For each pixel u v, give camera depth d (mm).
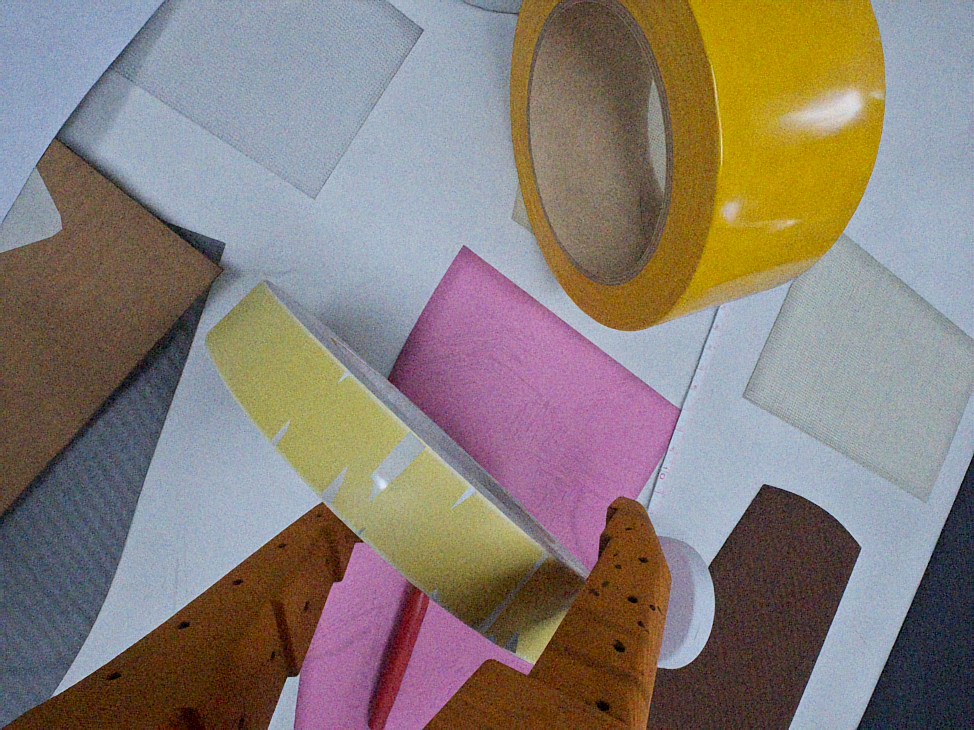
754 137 111
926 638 320
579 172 198
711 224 117
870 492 293
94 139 164
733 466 259
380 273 196
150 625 182
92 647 177
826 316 268
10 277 153
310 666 201
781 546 273
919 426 299
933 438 305
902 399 293
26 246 152
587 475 232
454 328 207
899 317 286
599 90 188
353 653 206
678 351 242
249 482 188
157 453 178
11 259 152
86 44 152
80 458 170
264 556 91
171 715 61
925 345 295
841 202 131
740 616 269
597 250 187
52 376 160
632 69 187
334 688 205
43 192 151
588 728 51
